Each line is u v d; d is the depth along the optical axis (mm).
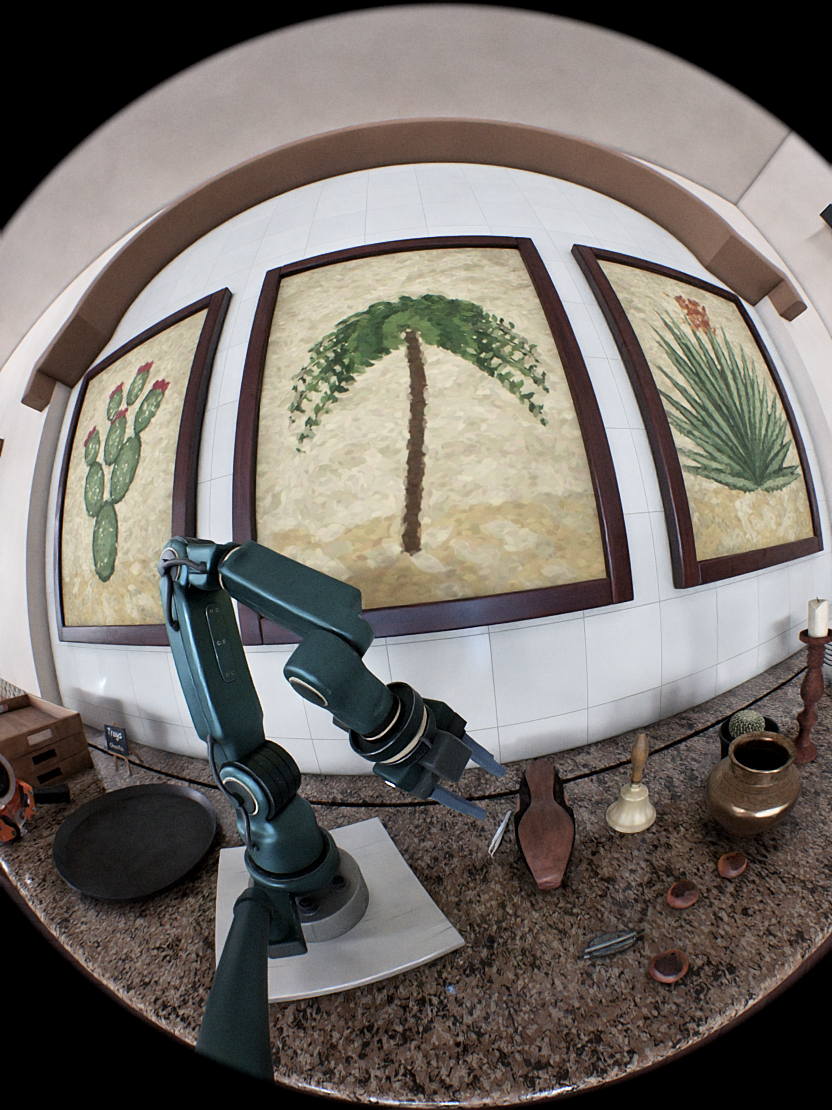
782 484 609
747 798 197
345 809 458
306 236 669
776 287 515
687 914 134
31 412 536
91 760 381
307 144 490
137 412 607
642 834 291
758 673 598
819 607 269
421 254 636
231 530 611
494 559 589
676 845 244
